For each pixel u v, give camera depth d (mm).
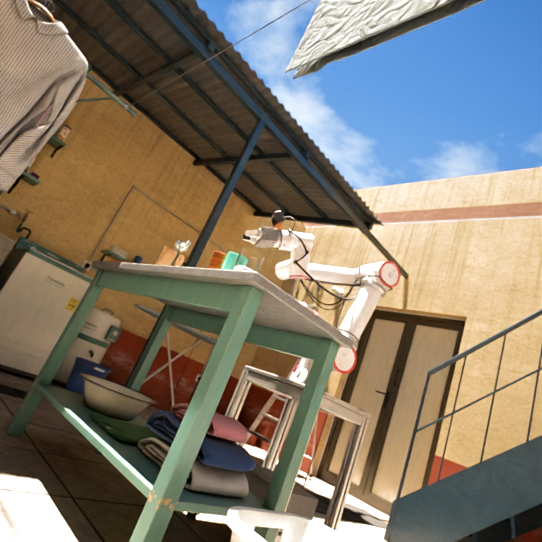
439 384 3794
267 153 3653
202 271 1234
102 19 2960
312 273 1726
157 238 4300
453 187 4630
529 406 3134
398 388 4014
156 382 4343
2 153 1408
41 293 3003
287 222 5692
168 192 4374
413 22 815
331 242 5469
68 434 2003
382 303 4463
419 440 3662
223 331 1073
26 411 1666
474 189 4436
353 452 1539
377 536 2556
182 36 2407
